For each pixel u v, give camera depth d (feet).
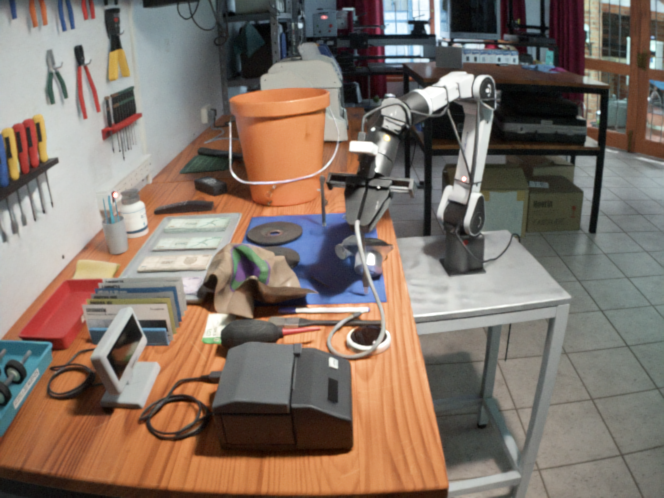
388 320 2.900
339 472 1.919
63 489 1.904
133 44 4.887
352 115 8.389
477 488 4.298
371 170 2.901
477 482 4.322
